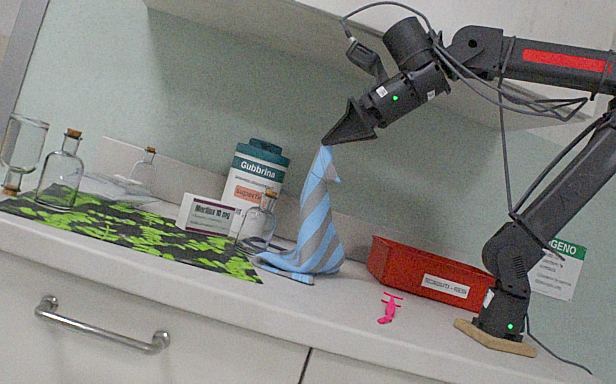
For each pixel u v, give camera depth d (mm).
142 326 514
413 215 1120
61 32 1019
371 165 1105
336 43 884
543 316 1167
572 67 639
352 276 859
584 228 1170
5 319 497
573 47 640
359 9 727
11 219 480
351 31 791
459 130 1124
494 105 936
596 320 1185
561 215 630
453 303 873
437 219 1126
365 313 603
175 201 1039
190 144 1060
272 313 503
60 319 467
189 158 1061
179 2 927
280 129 1080
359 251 1087
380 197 1110
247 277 585
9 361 499
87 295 506
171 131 1054
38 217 520
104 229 577
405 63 697
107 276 484
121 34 1034
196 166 1044
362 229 1086
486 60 662
